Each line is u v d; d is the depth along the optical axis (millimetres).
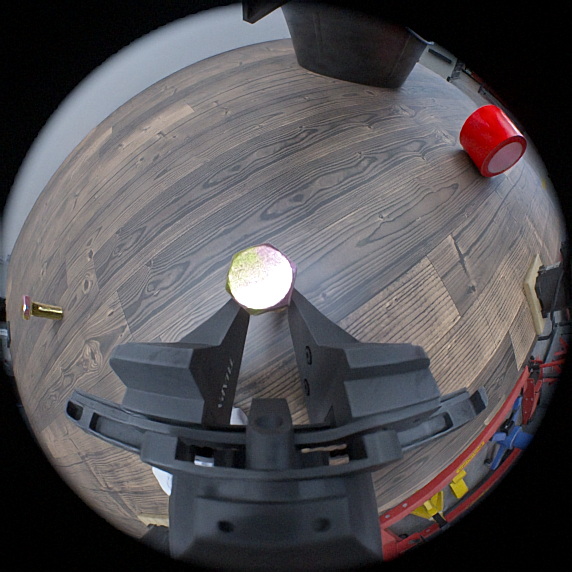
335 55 165
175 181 191
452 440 127
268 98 210
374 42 114
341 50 151
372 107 199
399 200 171
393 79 188
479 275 153
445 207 168
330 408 61
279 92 213
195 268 171
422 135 187
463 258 158
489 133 104
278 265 89
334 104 202
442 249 161
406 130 189
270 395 150
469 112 206
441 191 171
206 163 192
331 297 160
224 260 171
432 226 165
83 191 212
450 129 191
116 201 196
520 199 165
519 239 155
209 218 179
